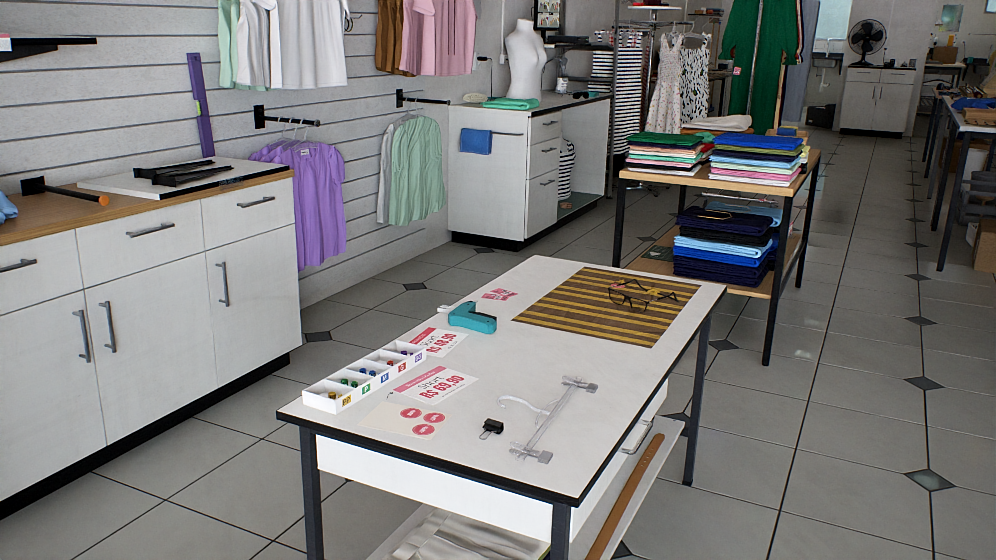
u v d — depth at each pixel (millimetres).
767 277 3461
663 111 6257
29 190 2397
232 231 2702
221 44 2984
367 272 4246
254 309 2864
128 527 2156
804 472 2509
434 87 4562
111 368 2346
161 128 2867
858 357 3403
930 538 2199
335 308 3813
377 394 1543
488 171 4731
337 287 4024
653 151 3309
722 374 3201
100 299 2274
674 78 6061
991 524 2269
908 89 10094
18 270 2039
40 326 2119
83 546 2075
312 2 3061
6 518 2180
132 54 2710
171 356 2547
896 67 10109
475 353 1744
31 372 2117
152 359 2479
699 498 2357
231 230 2697
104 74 2626
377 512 2250
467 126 4711
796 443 2687
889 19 10361
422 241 4680
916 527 2246
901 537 2200
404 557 1572
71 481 2354
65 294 2182
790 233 4139
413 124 4165
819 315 3890
